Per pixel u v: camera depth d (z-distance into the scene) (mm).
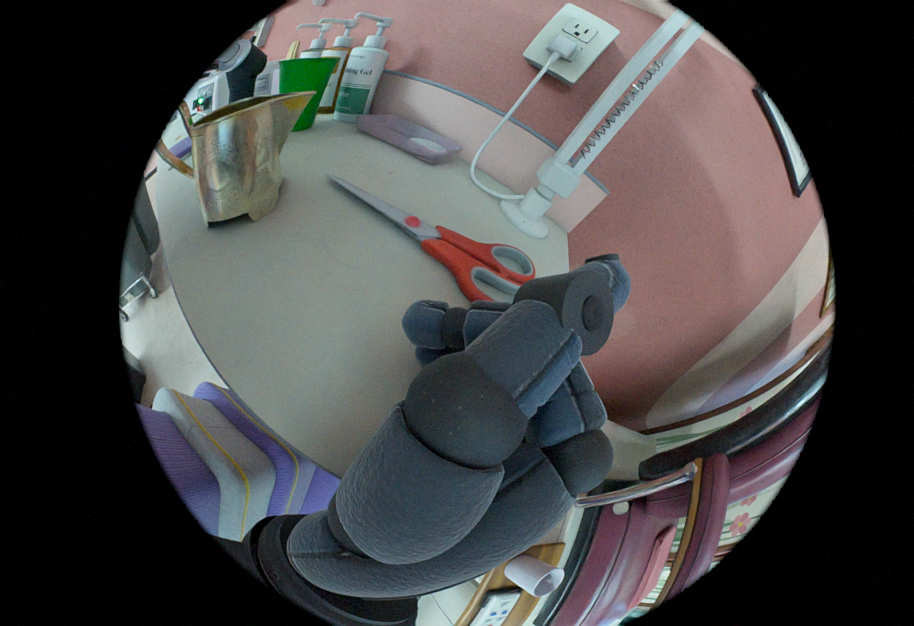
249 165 51
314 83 95
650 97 115
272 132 55
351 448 61
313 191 114
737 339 266
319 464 51
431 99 203
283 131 63
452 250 133
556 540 244
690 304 295
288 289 78
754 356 249
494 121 213
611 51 88
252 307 63
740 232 151
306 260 90
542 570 125
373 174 155
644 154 180
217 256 56
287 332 70
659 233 246
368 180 148
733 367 321
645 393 574
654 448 531
